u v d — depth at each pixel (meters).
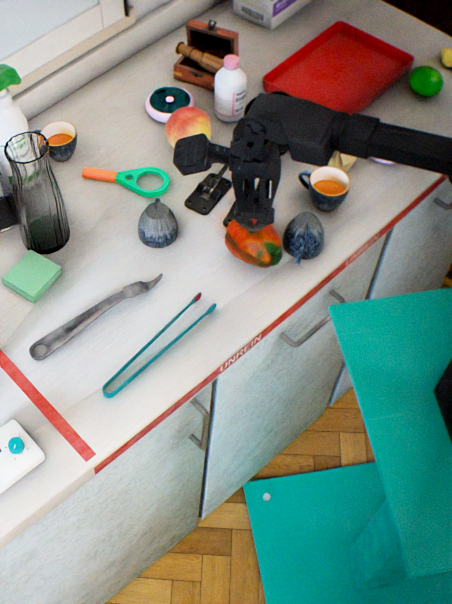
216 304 1.109
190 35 1.356
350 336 1.079
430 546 0.893
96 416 1.050
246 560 1.757
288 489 1.816
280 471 1.858
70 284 1.181
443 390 0.993
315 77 1.327
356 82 1.302
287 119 0.835
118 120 1.361
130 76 1.423
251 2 1.415
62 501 1.030
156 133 1.324
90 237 1.224
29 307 1.173
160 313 1.120
